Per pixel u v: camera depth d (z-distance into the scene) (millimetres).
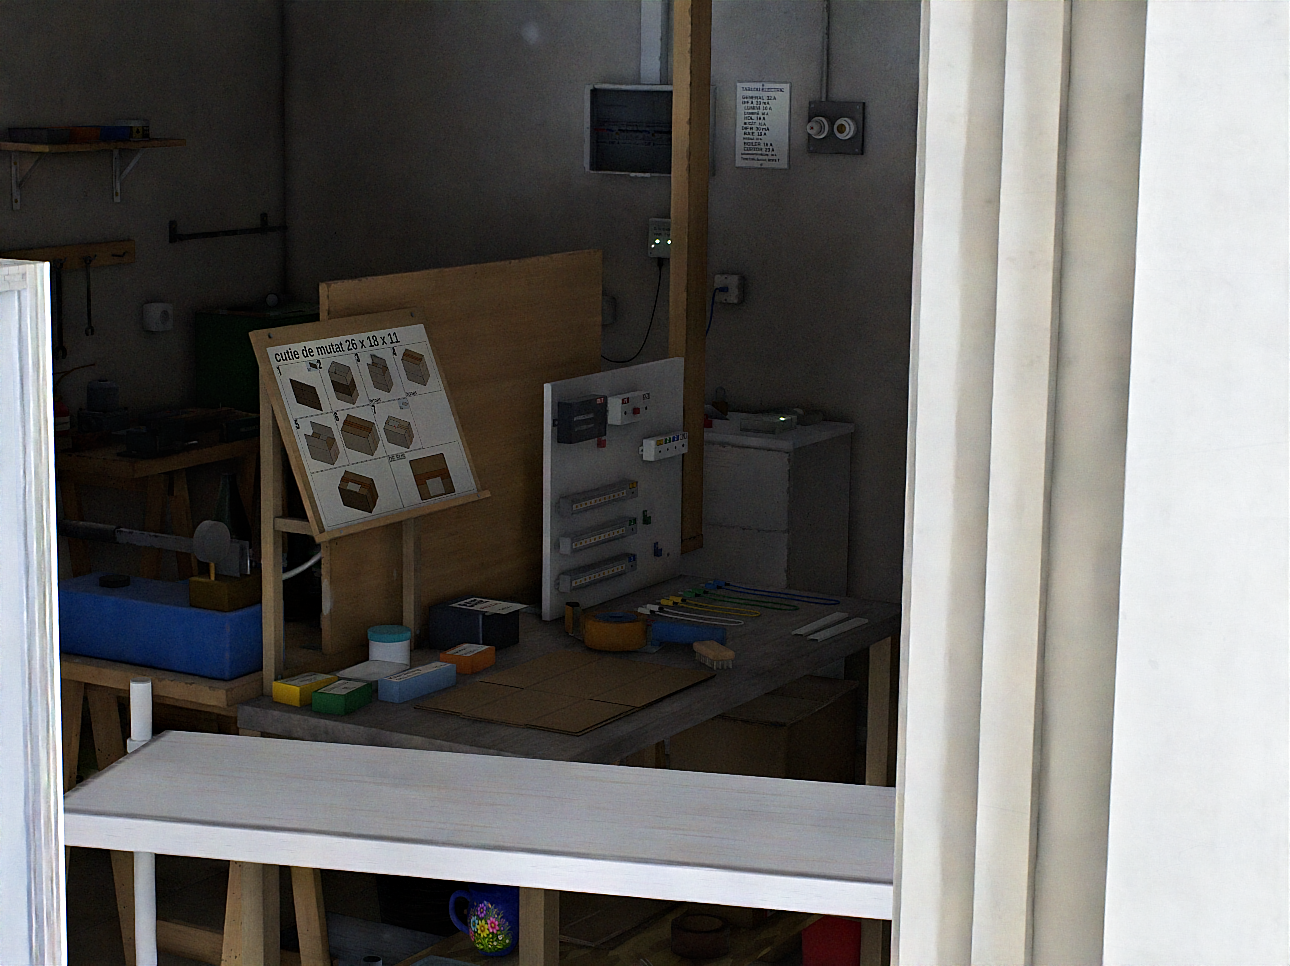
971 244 1318
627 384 4800
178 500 6386
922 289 1336
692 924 4591
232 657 4095
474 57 6960
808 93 6475
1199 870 1253
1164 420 1230
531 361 4727
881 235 6430
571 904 4743
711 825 3091
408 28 7054
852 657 6640
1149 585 1246
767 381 6650
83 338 6683
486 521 4650
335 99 7212
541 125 6884
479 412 4595
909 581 1377
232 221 7156
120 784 3223
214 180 7072
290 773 3281
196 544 4073
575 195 6862
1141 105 1263
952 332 1331
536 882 2982
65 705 4418
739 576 6365
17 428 2091
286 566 4860
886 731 4831
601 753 3848
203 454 6370
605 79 6765
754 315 6642
